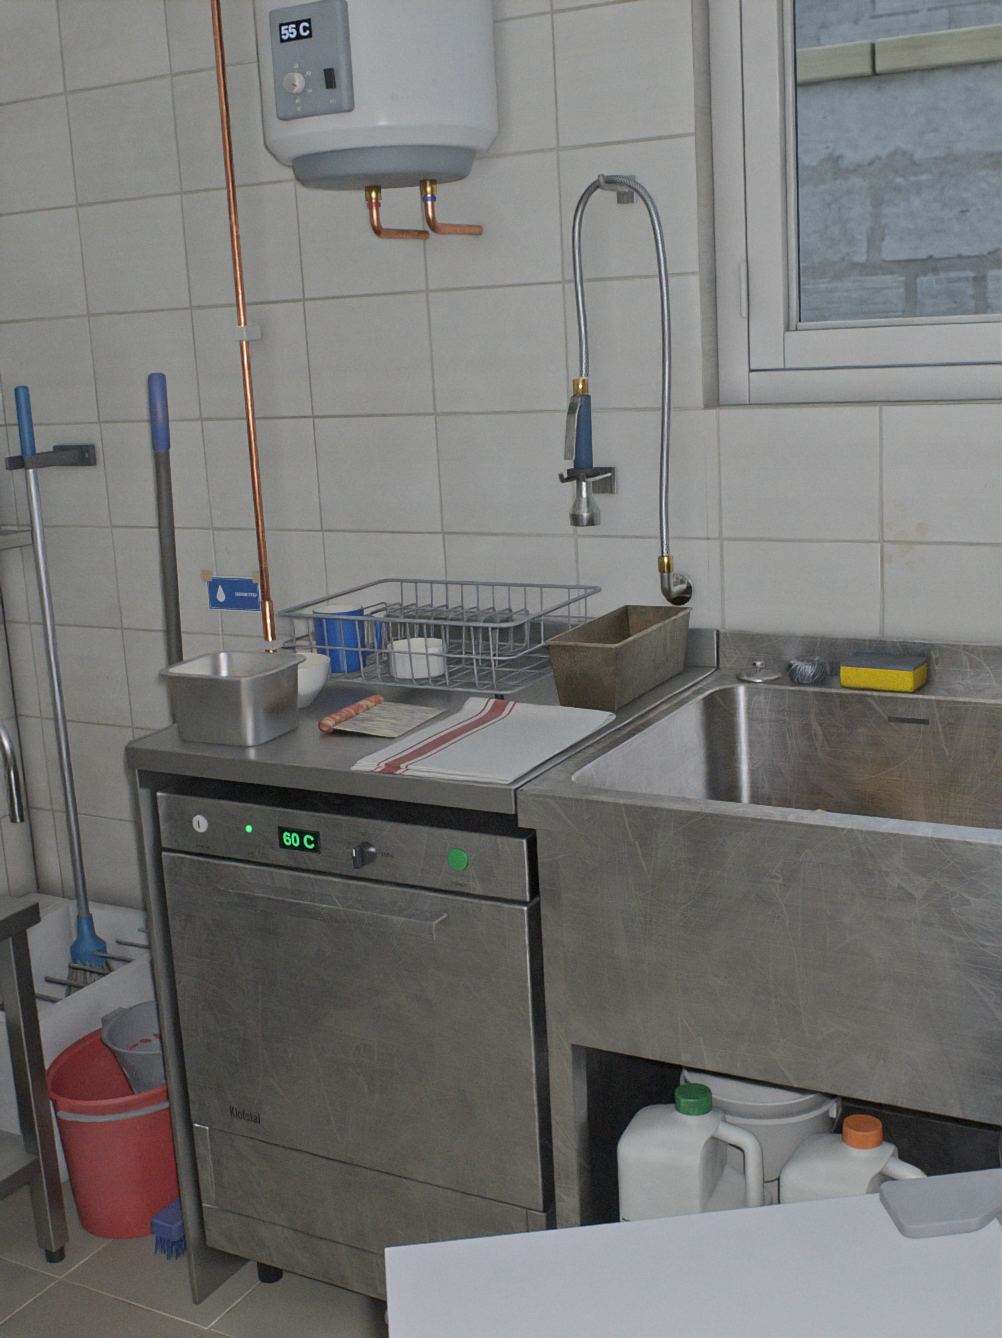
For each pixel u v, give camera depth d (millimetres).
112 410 2917
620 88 2303
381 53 2114
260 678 2088
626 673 2193
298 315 2668
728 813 1719
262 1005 2182
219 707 2100
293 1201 2245
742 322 2354
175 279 2779
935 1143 2329
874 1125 1843
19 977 2377
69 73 2795
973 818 2174
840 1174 1829
